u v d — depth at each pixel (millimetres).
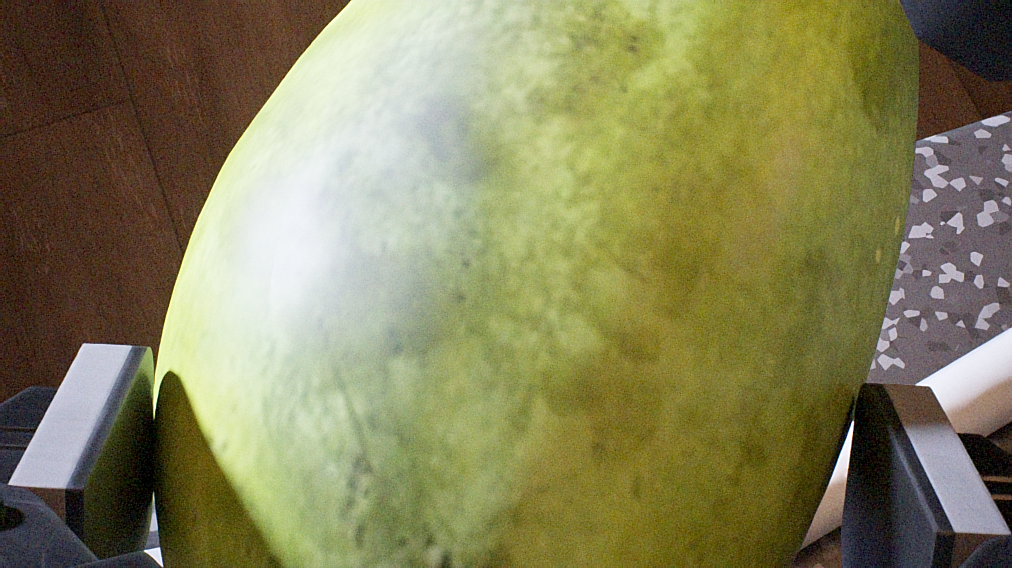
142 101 1448
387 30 212
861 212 205
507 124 197
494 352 187
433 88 202
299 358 192
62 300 1363
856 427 207
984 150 332
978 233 324
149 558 147
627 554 186
